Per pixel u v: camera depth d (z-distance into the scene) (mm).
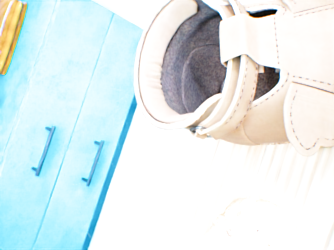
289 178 275
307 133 235
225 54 234
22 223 1481
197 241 300
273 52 236
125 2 1981
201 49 294
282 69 234
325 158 264
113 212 1723
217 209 302
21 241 1492
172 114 247
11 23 1499
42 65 1415
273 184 281
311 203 263
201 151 322
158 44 268
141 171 1682
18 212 1463
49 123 1472
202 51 296
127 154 1750
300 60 235
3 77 1521
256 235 273
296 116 234
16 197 1447
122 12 1977
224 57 234
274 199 278
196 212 312
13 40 1513
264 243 268
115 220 1707
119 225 1688
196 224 310
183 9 260
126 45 1612
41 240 1542
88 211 1649
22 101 1413
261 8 252
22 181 1450
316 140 236
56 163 1520
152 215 1598
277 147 285
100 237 1736
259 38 238
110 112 1625
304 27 240
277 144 283
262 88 295
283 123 249
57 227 1574
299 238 262
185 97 286
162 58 272
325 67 235
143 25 1869
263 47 237
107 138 1639
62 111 1495
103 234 1730
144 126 1727
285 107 233
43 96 1438
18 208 1460
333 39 237
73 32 1463
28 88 1408
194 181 319
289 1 247
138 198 1659
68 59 1470
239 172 298
